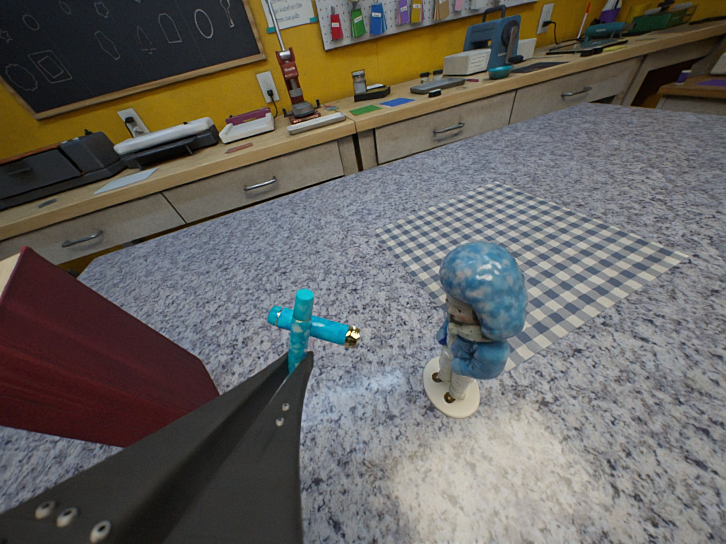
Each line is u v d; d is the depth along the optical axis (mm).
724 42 1001
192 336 377
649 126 619
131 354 196
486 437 219
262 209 682
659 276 302
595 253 347
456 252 131
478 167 623
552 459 199
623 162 514
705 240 329
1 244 705
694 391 213
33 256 182
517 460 203
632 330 262
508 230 420
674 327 255
